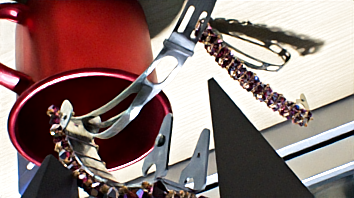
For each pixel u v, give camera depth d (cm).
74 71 42.7
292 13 53.2
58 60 44.1
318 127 60.3
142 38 47.4
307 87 59.0
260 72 57.0
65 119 23.1
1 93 55.0
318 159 59.9
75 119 22.7
